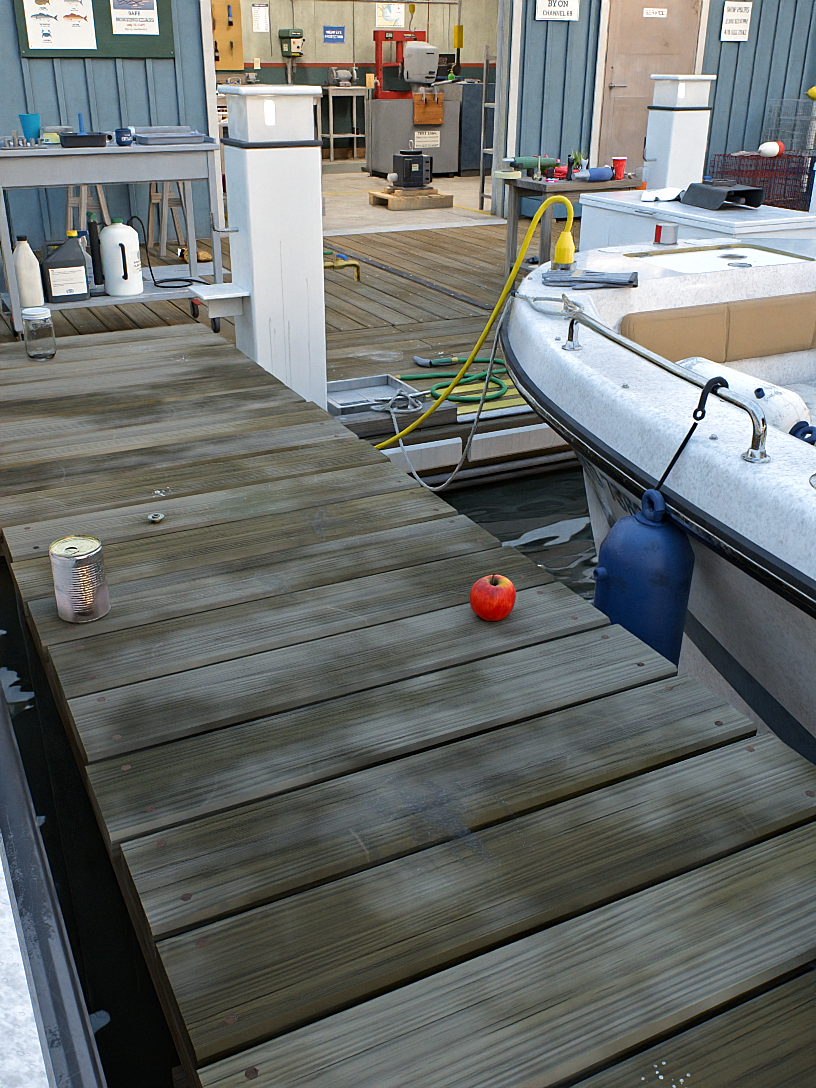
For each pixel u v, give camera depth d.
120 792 1.173
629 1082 0.845
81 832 3.214
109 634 1.493
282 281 3.452
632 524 1.789
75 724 1.294
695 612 2.038
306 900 1.026
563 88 8.455
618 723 1.300
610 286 2.767
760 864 1.074
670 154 5.722
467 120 11.300
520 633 1.500
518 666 1.420
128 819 1.132
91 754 1.237
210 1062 0.877
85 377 2.674
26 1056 0.550
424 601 1.588
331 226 8.177
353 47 13.114
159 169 4.604
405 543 1.777
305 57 12.897
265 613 1.551
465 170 11.525
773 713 1.895
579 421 2.088
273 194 3.328
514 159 5.655
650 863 1.076
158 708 1.324
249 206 3.309
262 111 12.913
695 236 4.555
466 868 1.068
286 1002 0.916
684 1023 0.909
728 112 9.271
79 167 4.455
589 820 1.136
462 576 1.665
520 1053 0.869
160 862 1.073
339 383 4.044
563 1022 0.897
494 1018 0.900
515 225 5.803
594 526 2.811
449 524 1.850
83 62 6.827
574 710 1.326
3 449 2.185
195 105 7.239
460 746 1.255
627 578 1.770
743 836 1.116
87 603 1.511
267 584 1.637
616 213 5.010
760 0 8.976
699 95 9.044
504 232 7.950
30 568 1.684
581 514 4.338
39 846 0.759
